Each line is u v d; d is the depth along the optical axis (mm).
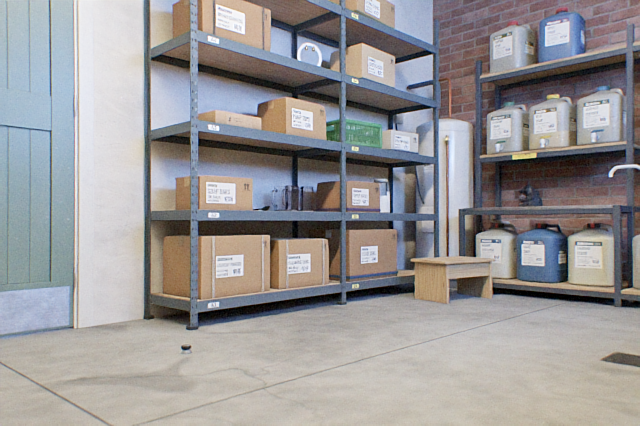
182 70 2977
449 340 2265
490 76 4017
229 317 2816
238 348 2124
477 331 2453
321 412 1410
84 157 2577
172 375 1757
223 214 2618
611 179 3762
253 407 1450
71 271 2546
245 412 1412
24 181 2418
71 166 2551
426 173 4192
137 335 2382
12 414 1420
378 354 2023
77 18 2575
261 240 2837
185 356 2003
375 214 3464
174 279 2710
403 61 4199
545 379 1713
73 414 1412
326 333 2404
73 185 2556
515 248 3789
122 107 2730
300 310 3032
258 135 2779
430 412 1412
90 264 2592
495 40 4021
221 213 2610
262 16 2864
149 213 2793
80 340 2292
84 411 1433
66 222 2532
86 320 2577
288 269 2975
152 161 2843
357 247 3357
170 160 2918
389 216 3569
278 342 2227
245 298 2709
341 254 3251
